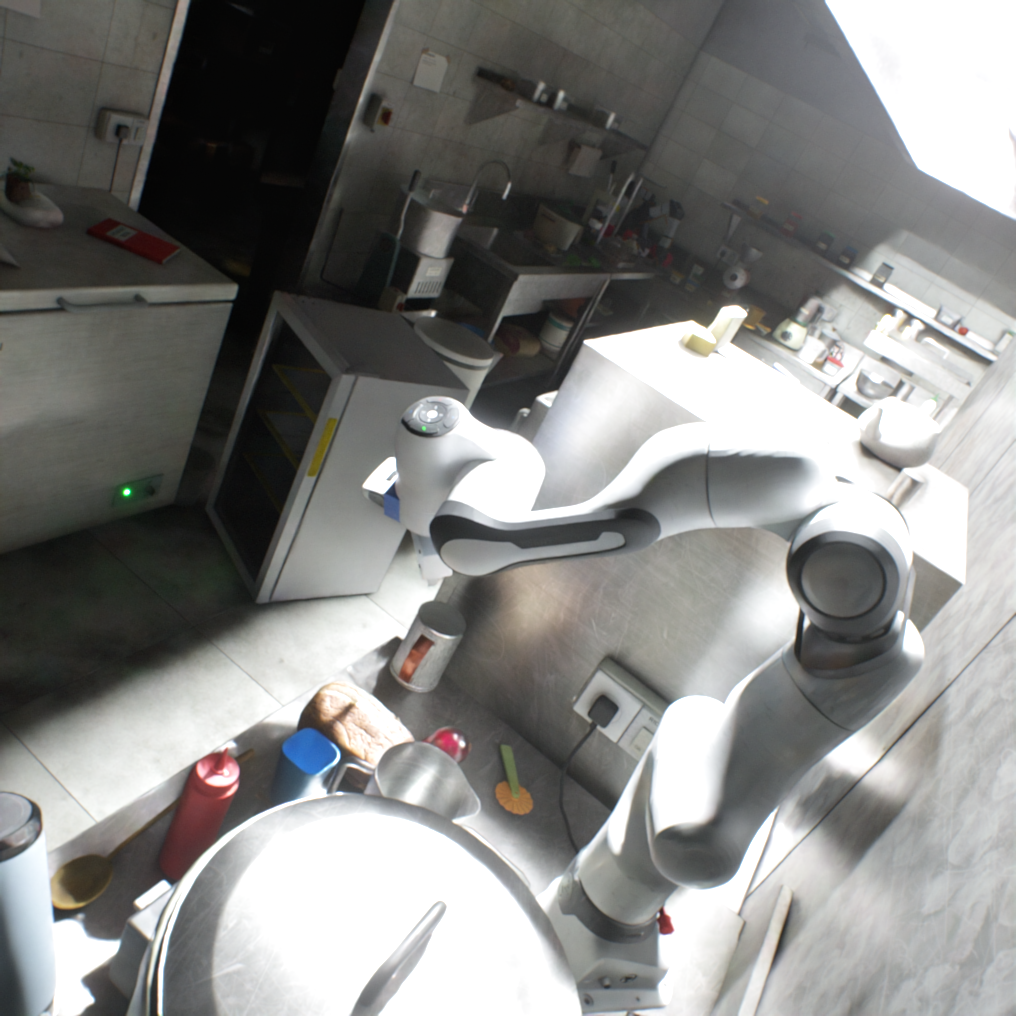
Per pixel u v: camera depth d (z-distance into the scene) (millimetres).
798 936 1098
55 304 1971
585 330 6357
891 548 742
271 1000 637
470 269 4251
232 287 2424
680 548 1220
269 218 4235
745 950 1184
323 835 779
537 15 4110
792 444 813
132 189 2841
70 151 2577
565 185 5449
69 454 2300
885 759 1289
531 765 1366
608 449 1236
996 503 1800
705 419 1156
